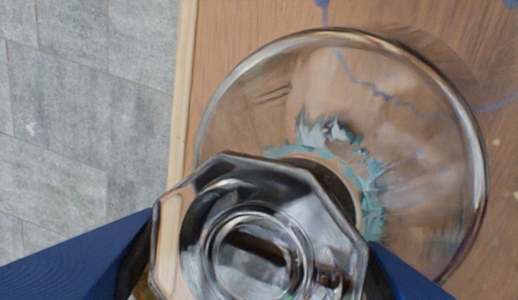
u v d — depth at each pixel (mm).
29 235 1977
